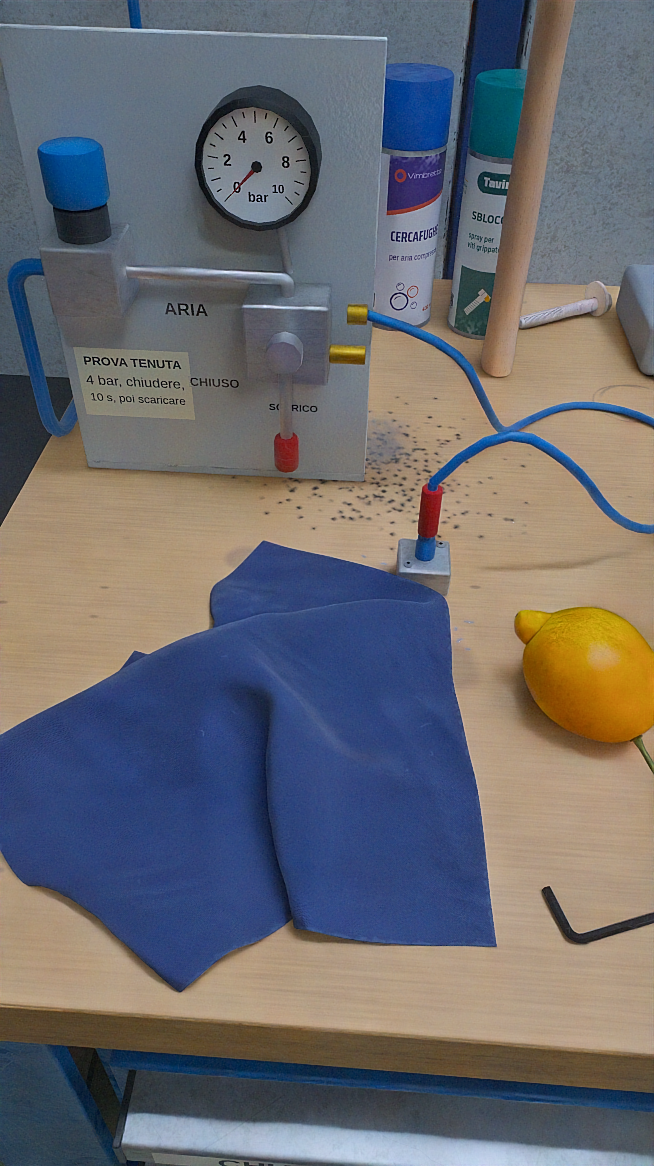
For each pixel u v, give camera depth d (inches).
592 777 16.90
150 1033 13.96
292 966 14.09
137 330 21.42
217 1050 14.27
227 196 18.28
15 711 17.90
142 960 13.95
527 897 15.03
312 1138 16.65
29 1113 19.95
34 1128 20.73
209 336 21.40
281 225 18.48
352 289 20.33
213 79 17.56
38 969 14.00
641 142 30.69
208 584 20.86
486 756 17.23
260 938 14.25
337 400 22.37
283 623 18.61
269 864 15.36
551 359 29.53
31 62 17.59
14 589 20.63
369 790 16.21
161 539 22.09
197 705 16.65
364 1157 16.43
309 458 23.66
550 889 15.00
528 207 24.84
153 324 21.28
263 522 22.68
